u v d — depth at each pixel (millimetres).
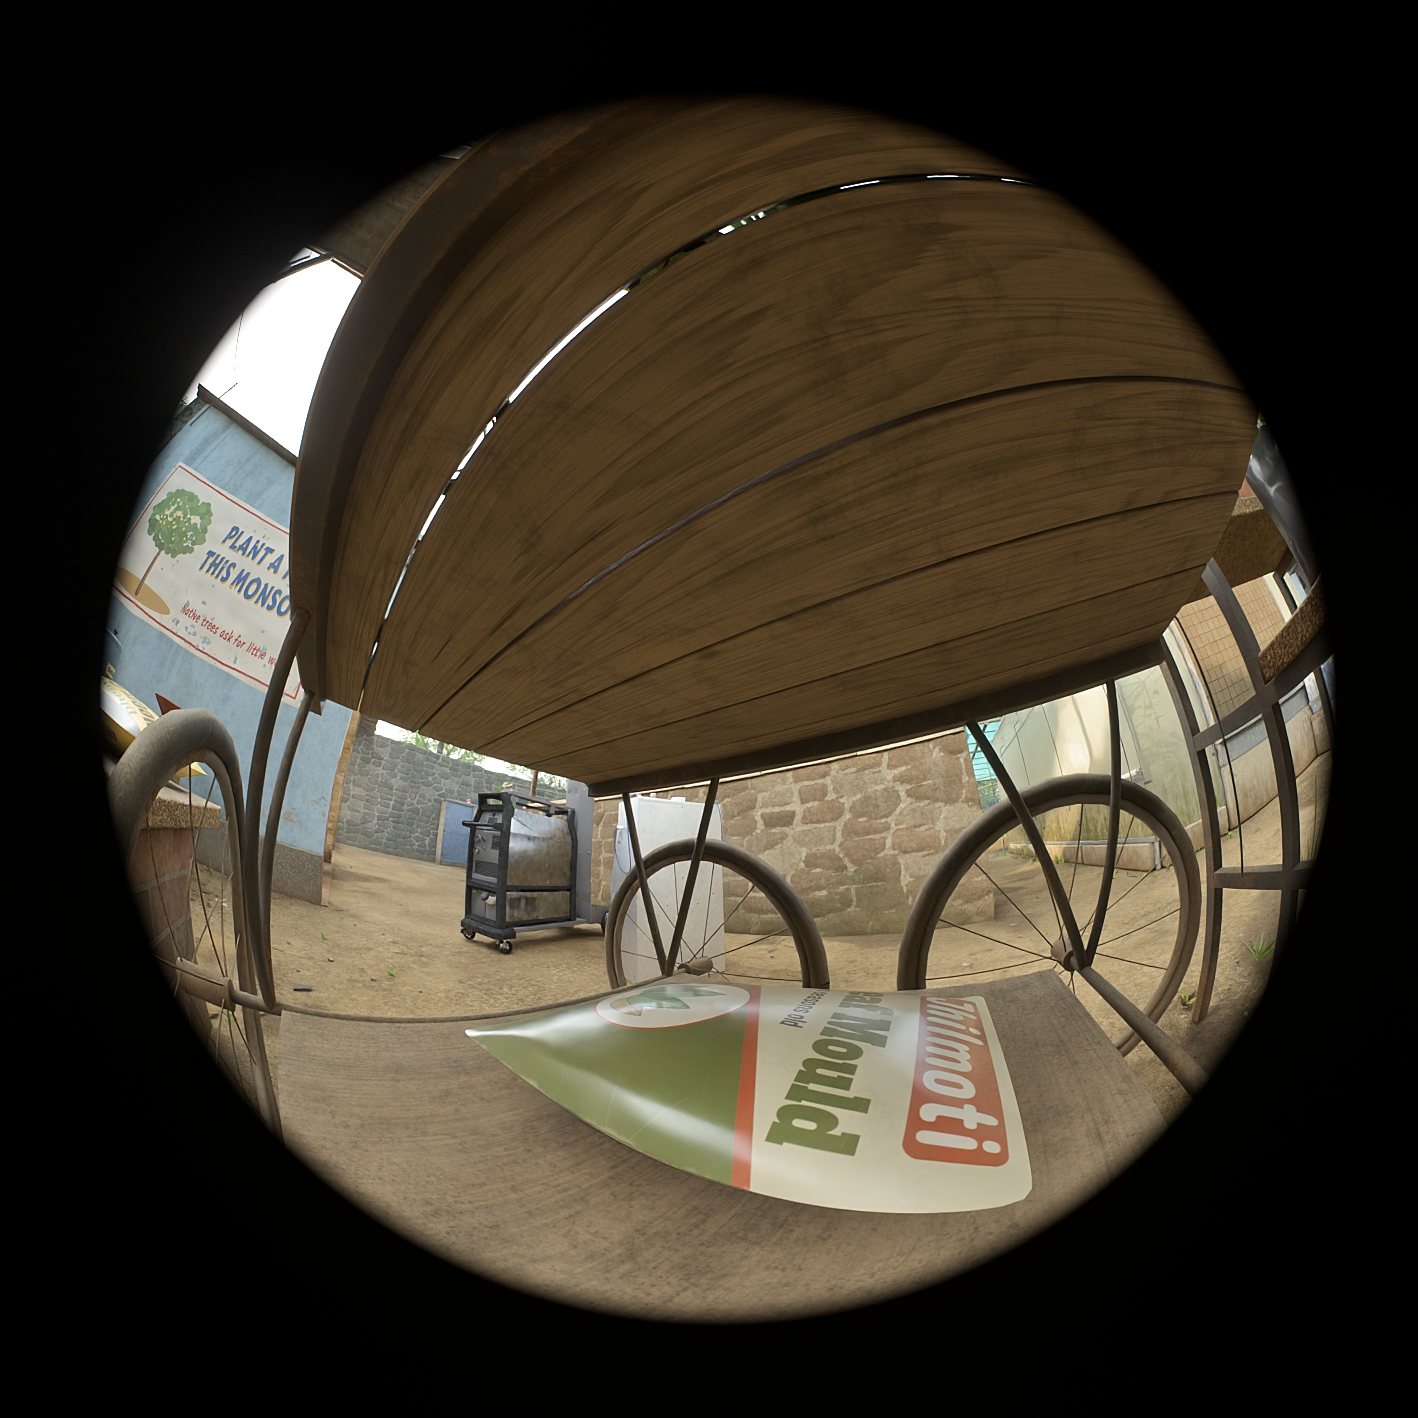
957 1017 164
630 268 70
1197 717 845
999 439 130
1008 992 246
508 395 119
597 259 63
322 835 1148
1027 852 3605
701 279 78
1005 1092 74
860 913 1846
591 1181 72
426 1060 140
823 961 522
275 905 641
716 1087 120
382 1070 96
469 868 1569
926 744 1985
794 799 2364
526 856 1693
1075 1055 90
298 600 159
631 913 1339
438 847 6257
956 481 164
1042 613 272
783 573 249
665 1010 205
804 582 257
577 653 335
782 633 318
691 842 758
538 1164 75
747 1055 144
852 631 314
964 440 138
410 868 4058
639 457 162
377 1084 78
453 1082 128
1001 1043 161
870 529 208
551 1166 77
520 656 333
